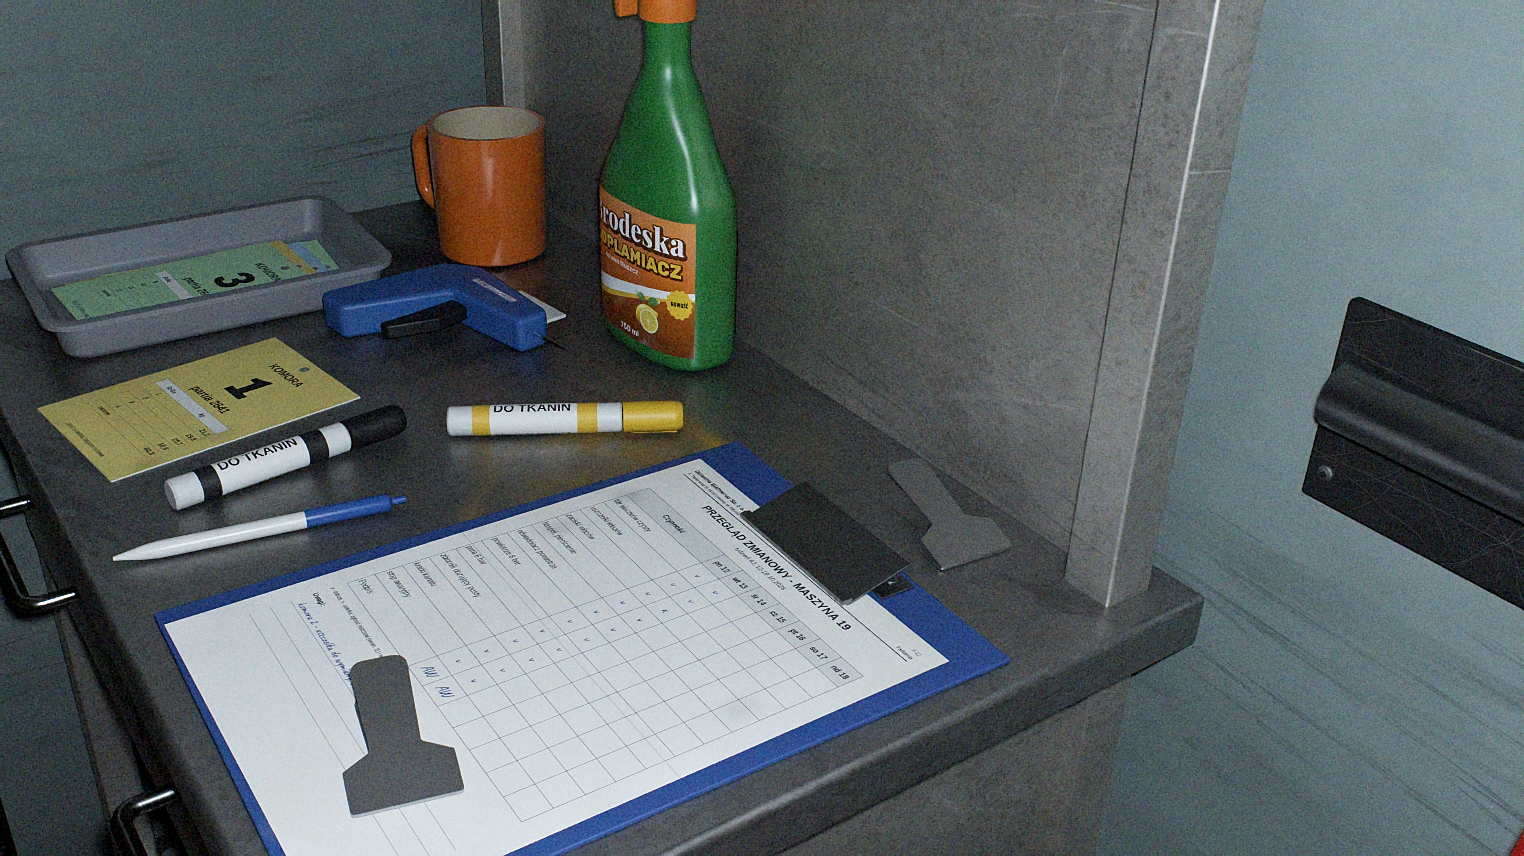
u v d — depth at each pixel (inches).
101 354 35.33
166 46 39.46
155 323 35.59
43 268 38.65
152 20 38.98
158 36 39.23
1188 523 28.24
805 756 23.85
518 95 43.80
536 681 25.10
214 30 40.01
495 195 39.70
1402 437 22.21
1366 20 22.50
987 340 29.58
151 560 28.12
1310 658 26.65
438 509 29.99
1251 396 26.19
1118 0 24.59
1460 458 21.52
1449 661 24.26
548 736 23.89
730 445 32.40
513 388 34.69
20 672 44.63
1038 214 27.46
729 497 30.48
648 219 34.11
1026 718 26.14
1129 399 25.81
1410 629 24.72
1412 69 22.09
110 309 37.14
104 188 40.08
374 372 35.19
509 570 27.95
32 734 45.74
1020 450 29.62
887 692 25.15
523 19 42.67
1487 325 22.17
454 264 38.66
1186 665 29.28
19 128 38.20
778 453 32.39
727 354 35.74
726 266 34.50
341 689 24.77
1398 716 25.39
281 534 29.03
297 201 41.77
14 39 37.26
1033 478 29.52
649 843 22.08
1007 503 30.39
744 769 23.37
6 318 37.18
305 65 41.86
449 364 35.68
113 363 35.20
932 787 27.73
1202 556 28.17
